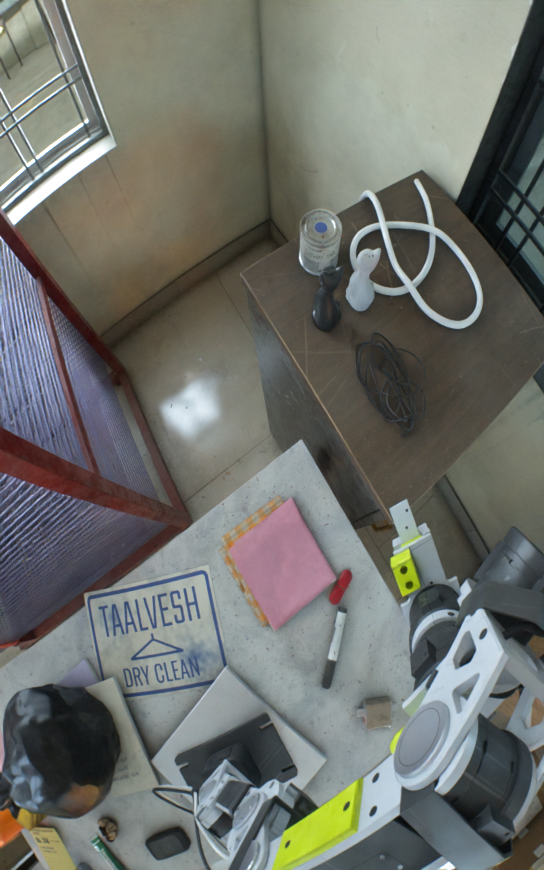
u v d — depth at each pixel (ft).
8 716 1.362
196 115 3.510
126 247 4.314
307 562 2.084
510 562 0.678
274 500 2.227
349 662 1.960
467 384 1.872
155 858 1.488
